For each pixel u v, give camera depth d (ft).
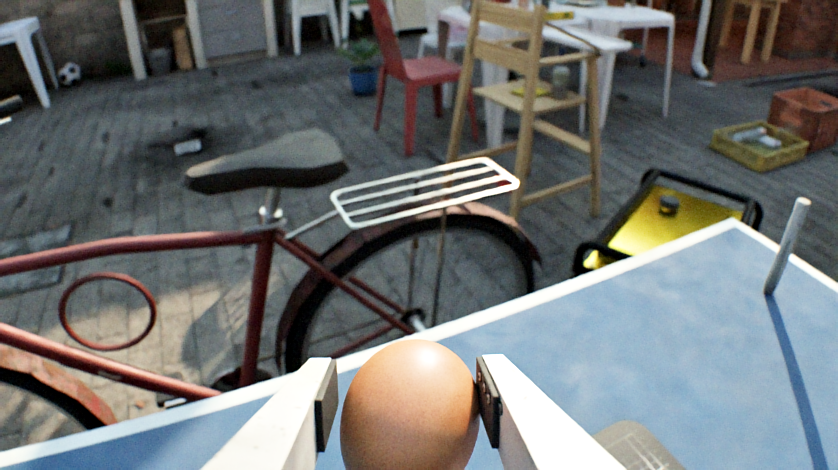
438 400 0.461
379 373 0.484
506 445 0.398
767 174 8.918
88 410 3.043
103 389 4.844
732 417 1.700
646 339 2.077
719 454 1.573
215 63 15.738
